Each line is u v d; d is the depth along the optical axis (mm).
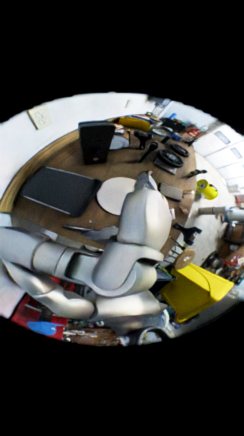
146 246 80
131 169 282
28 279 71
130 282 54
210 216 1518
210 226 1538
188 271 1048
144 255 68
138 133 177
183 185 318
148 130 282
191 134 684
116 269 63
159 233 87
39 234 101
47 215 253
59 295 83
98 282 60
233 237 1555
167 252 321
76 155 250
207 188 1041
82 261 94
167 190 291
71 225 266
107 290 54
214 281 507
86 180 233
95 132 100
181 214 320
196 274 890
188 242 213
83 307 78
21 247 73
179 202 316
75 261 98
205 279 663
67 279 78
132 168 282
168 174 305
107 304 104
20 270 75
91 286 65
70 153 245
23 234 83
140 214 83
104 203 273
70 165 251
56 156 237
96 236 138
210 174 1538
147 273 64
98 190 251
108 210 276
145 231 80
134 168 283
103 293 54
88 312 72
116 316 72
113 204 277
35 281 76
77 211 234
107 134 114
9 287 176
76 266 91
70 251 98
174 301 670
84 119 121
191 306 334
